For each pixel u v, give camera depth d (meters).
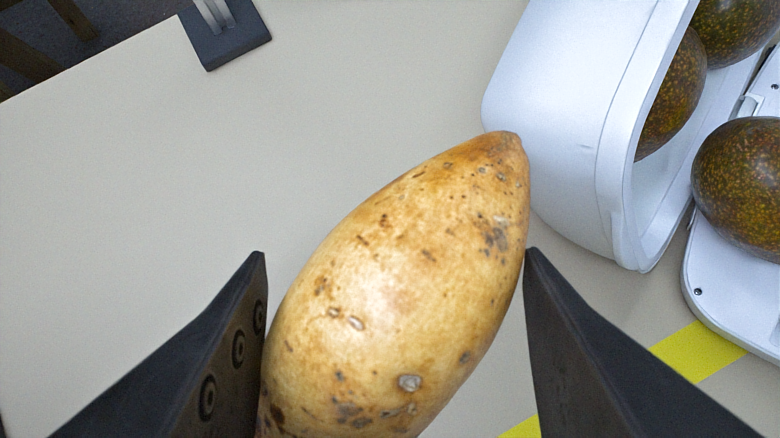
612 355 0.102
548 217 0.343
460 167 0.132
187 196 0.438
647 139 0.337
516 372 0.375
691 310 0.364
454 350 0.123
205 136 0.452
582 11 0.282
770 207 0.300
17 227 0.445
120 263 0.427
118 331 0.412
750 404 0.355
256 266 0.136
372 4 0.473
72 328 0.416
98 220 0.440
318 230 0.419
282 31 0.474
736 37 0.338
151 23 1.459
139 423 0.090
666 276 0.383
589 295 0.385
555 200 0.309
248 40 0.461
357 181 0.427
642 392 0.094
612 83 0.258
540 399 0.132
